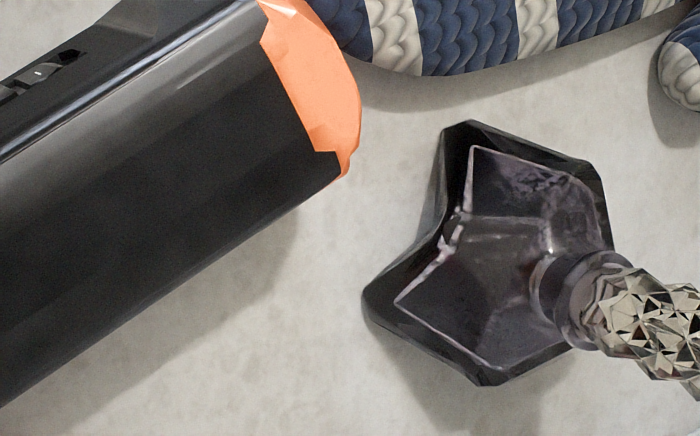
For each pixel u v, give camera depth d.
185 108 0.282
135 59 0.280
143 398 0.344
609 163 0.389
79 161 0.275
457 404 0.383
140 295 0.287
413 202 0.365
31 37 0.315
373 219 0.361
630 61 0.385
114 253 0.281
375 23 0.330
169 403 0.347
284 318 0.356
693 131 0.399
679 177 0.400
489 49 0.346
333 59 0.293
